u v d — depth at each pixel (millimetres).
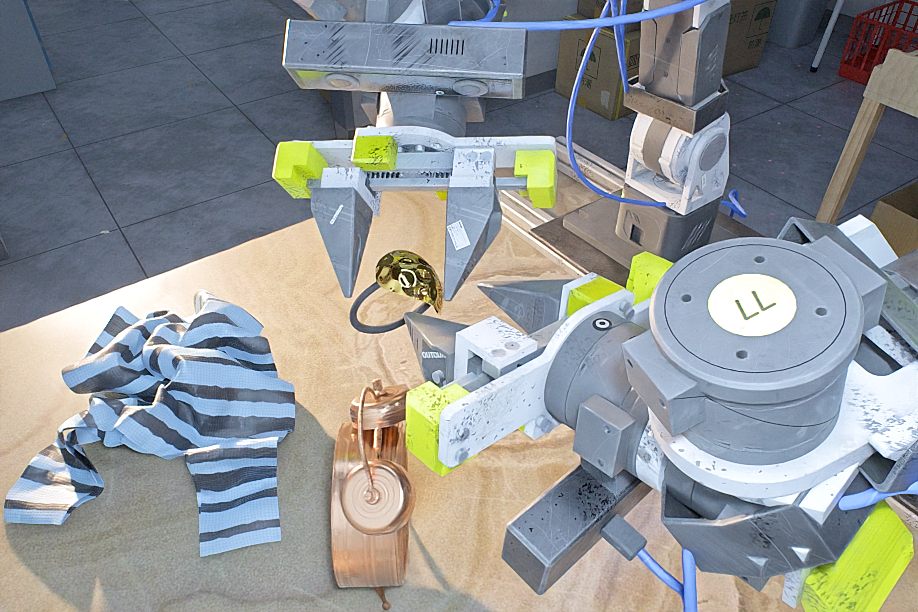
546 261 809
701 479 228
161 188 2324
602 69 2617
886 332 237
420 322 348
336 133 2552
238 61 3108
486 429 285
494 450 609
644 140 672
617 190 855
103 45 3242
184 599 509
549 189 399
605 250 757
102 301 755
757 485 217
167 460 600
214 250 2070
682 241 720
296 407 645
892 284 240
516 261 809
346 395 656
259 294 764
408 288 382
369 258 812
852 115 2731
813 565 229
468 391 301
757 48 2999
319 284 777
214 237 2119
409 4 393
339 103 2421
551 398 302
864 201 2275
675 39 589
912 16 3107
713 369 194
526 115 2725
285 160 417
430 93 381
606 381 282
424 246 830
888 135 2610
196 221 2182
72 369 606
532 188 398
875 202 2271
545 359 297
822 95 2864
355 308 404
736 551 237
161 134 2603
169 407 583
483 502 570
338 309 746
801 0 3080
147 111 2742
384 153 399
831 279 202
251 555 535
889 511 263
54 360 689
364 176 413
